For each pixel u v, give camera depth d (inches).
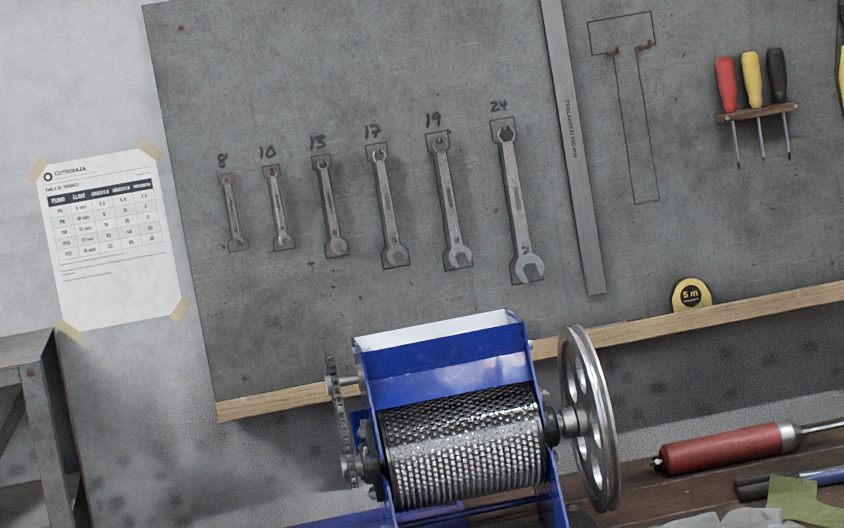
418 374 112.68
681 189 131.23
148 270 127.52
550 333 131.00
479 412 111.67
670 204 131.24
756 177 131.94
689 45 130.16
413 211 128.60
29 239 126.14
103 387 127.99
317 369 128.84
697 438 127.51
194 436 129.29
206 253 126.82
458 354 113.00
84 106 125.69
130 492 129.07
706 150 131.19
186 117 125.61
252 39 125.68
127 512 129.19
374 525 127.72
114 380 128.04
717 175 131.51
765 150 131.82
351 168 127.64
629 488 126.29
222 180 125.71
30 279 126.44
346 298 128.59
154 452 129.00
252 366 128.15
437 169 128.52
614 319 131.57
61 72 125.22
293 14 125.89
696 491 122.85
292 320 128.20
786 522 109.83
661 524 116.90
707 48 130.38
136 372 128.20
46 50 124.92
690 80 130.45
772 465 125.93
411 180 128.34
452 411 111.90
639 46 129.43
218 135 126.06
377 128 127.57
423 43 127.41
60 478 113.69
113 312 127.48
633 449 134.08
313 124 126.92
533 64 128.69
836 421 134.52
